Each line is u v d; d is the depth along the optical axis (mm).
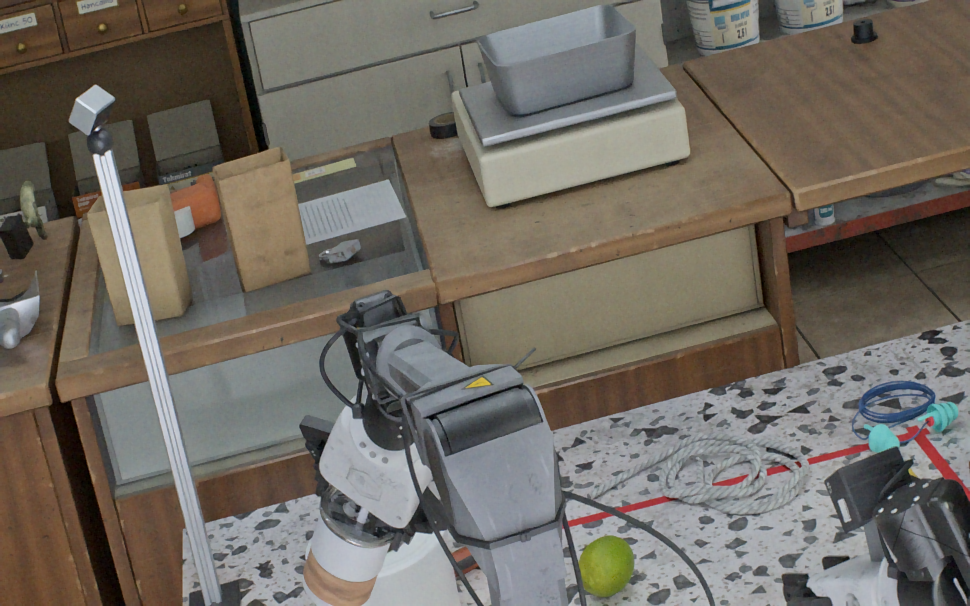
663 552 2057
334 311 2409
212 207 2781
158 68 4446
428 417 1364
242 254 2505
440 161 2829
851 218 4398
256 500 2505
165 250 2462
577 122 2567
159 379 2033
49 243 2857
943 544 1514
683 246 2548
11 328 2434
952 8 2982
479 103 2694
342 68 4124
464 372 1385
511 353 2563
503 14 4137
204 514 2500
